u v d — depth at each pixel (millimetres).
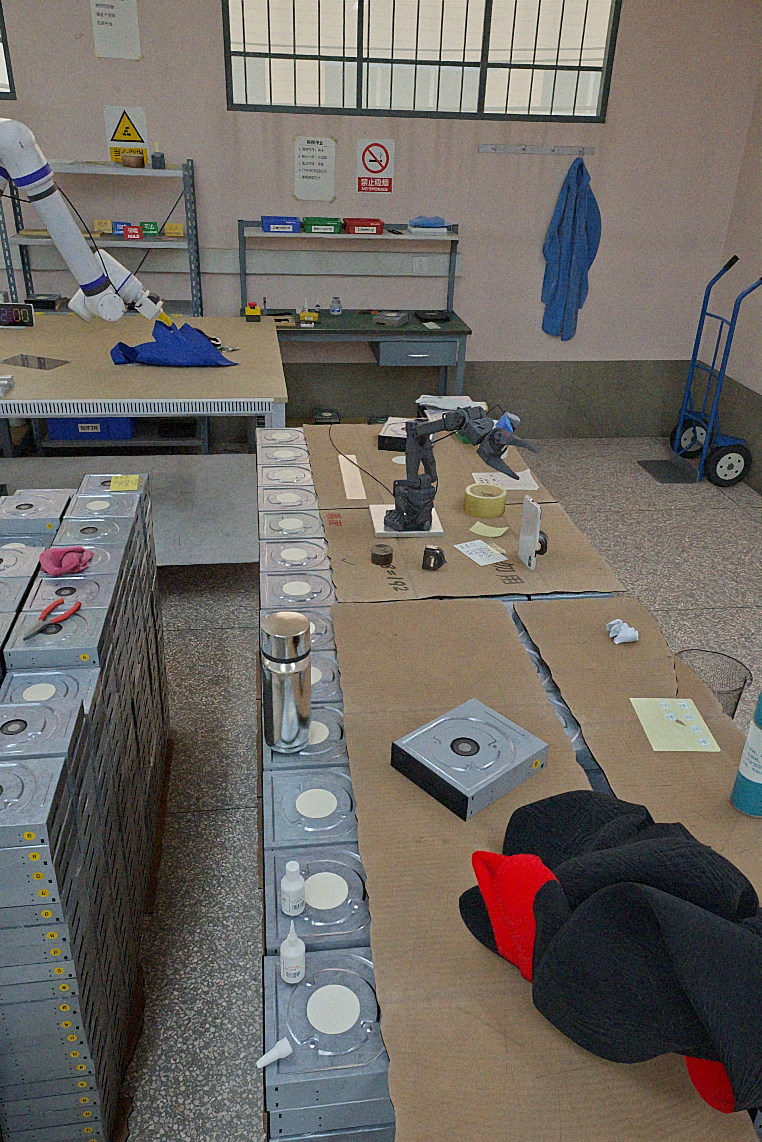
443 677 1452
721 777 1259
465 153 4722
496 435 1659
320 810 1186
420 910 1032
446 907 1037
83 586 1879
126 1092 1830
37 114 4389
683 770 1269
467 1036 896
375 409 5303
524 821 1114
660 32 4588
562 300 5079
